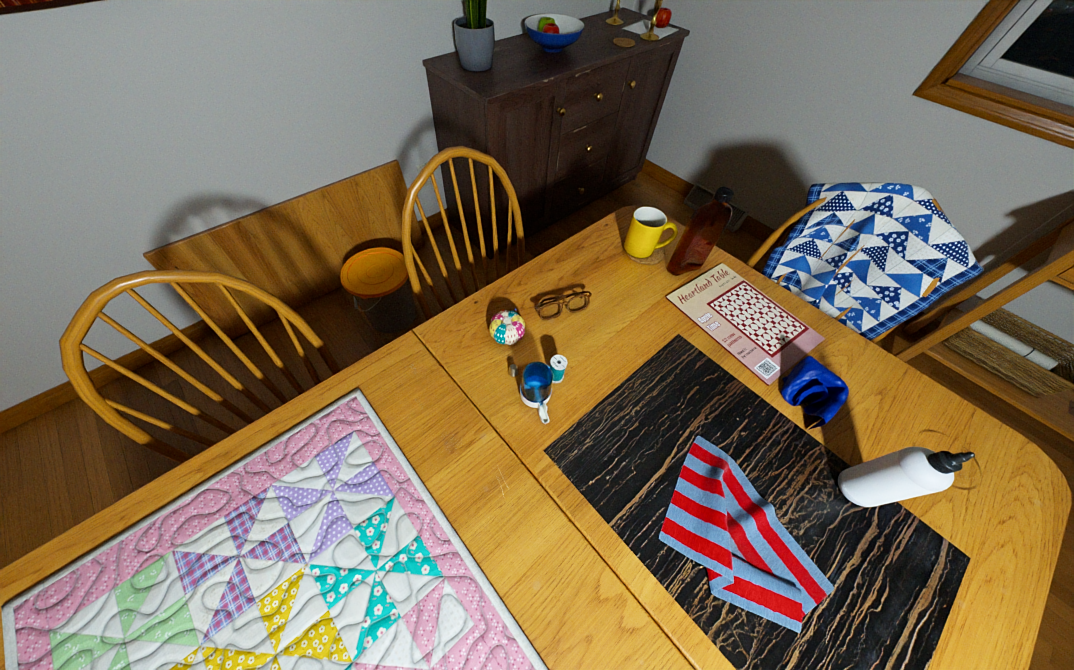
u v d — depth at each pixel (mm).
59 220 1128
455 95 1455
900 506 611
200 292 1467
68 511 1242
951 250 819
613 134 1944
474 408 685
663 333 798
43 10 884
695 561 556
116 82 1027
